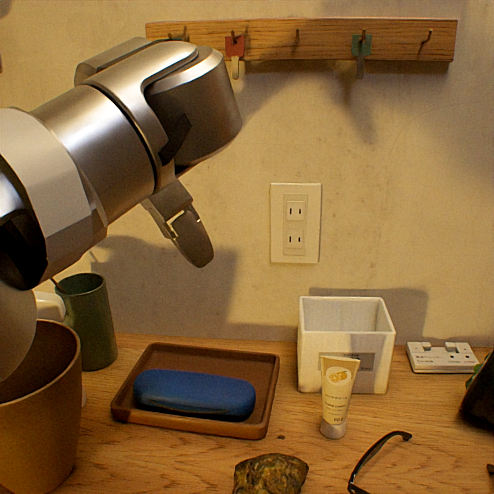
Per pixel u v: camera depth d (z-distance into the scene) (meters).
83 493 0.444
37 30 0.556
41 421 0.379
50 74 0.578
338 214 0.615
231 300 0.688
